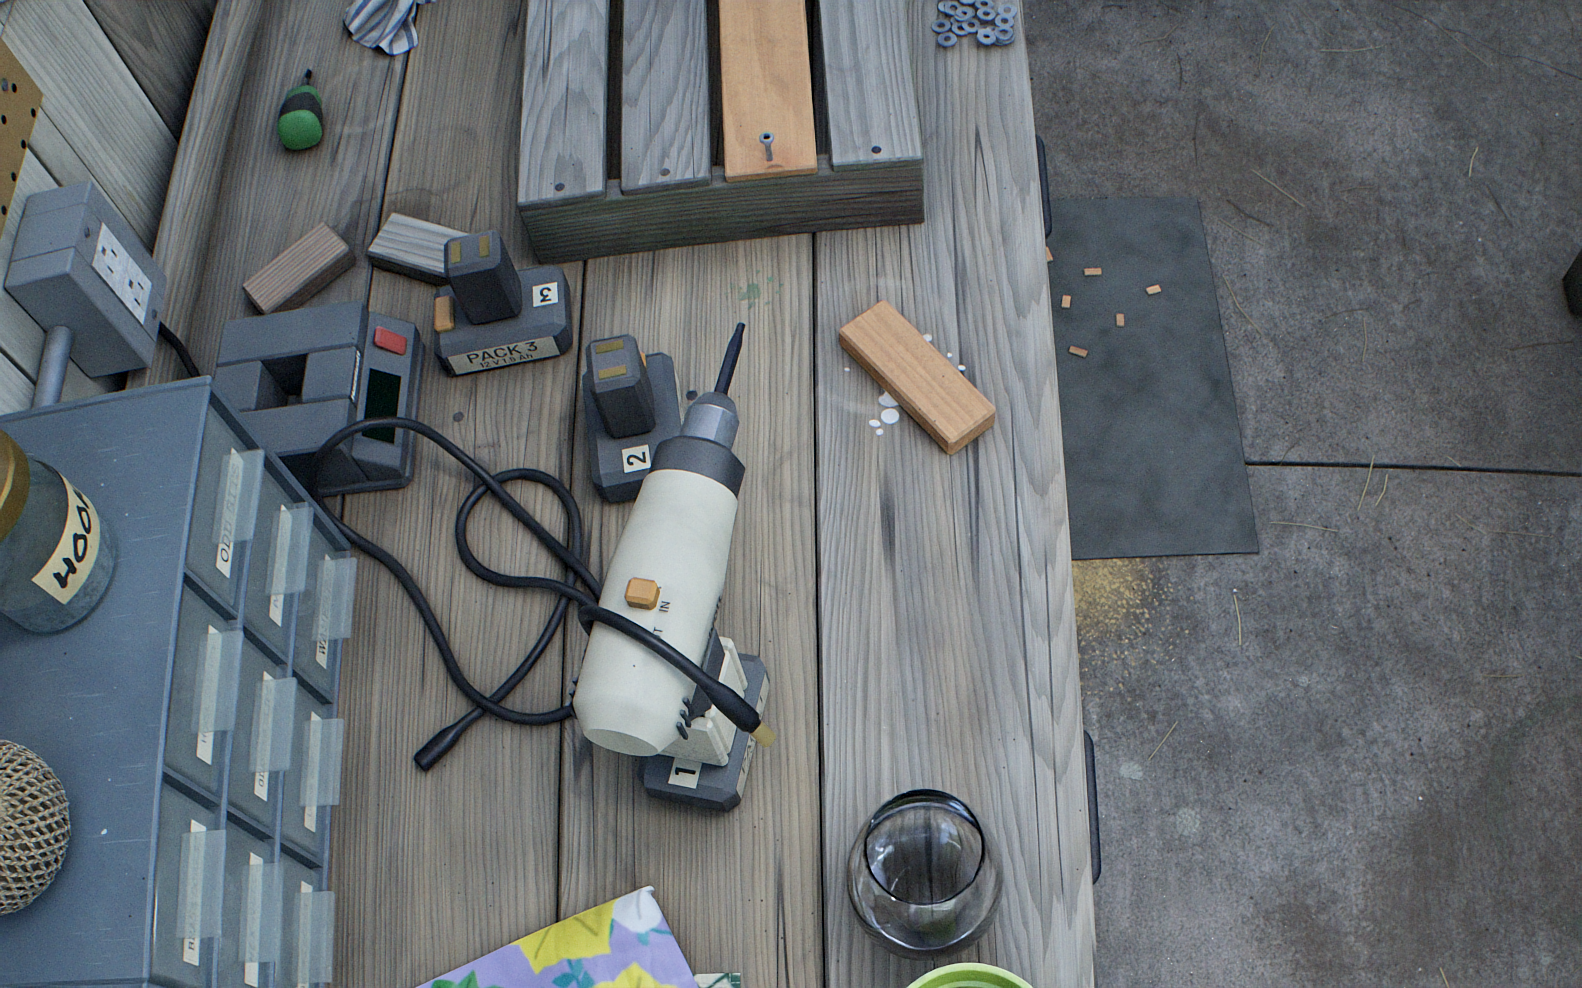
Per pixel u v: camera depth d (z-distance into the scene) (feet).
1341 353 6.063
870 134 2.788
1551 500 5.946
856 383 2.946
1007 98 3.060
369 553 2.897
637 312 2.985
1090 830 3.113
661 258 3.006
